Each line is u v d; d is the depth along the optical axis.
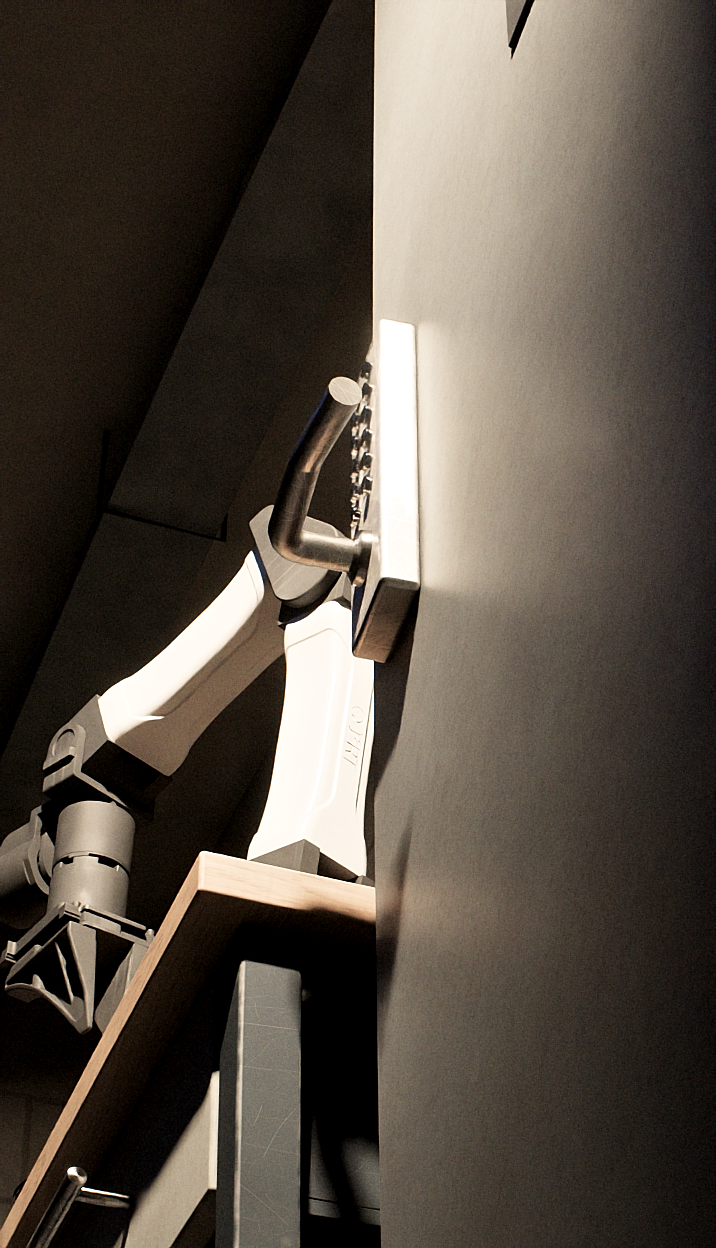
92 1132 1.439
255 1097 1.217
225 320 2.877
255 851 1.560
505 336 1.161
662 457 0.887
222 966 1.313
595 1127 0.833
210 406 2.981
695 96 0.924
